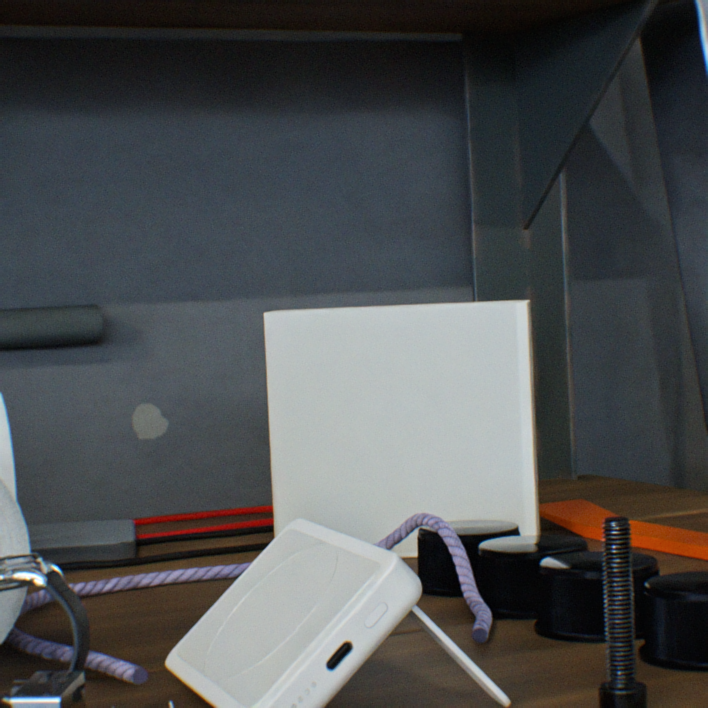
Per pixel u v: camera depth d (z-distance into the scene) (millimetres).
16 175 920
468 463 740
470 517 741
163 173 955
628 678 470
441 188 1030
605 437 1084
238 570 714
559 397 987
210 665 494
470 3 879
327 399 747
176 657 521
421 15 914
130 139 947
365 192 1009
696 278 948
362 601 454
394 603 457
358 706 495
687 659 520
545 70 971
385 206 1014
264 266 982
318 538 512
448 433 741
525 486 737
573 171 1070
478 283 992
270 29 941
